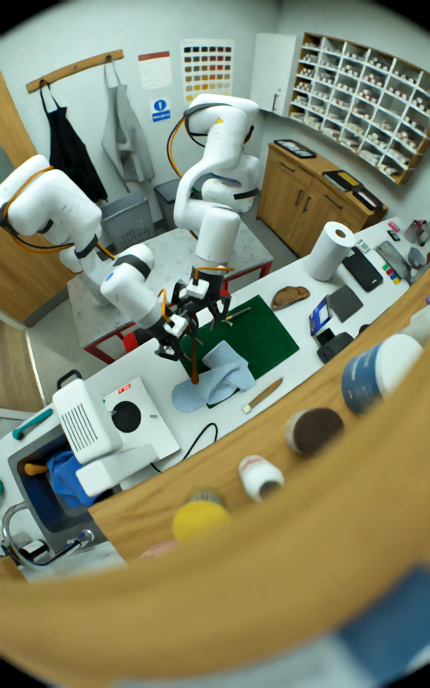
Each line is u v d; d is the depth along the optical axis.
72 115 0.722
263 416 0.356
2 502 0.549
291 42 0.471
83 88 0.586
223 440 0.344
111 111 0.823
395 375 0.256
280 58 0.643
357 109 0.675
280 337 0.800
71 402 0.388
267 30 0.480
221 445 0.342
